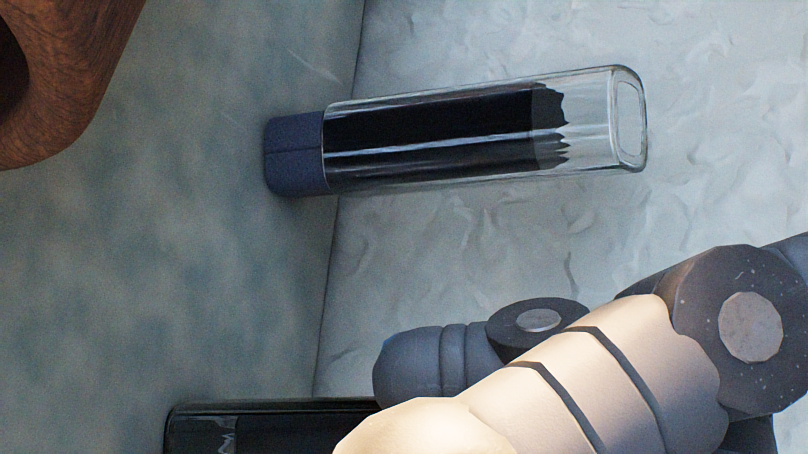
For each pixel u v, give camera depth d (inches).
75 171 13.03
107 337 13.21
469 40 17.66
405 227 17.05
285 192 15.84
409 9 18.43
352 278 17.19
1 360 11.97
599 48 16.52
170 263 14.17
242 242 15.34
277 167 15.68
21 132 7.95
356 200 17.65
